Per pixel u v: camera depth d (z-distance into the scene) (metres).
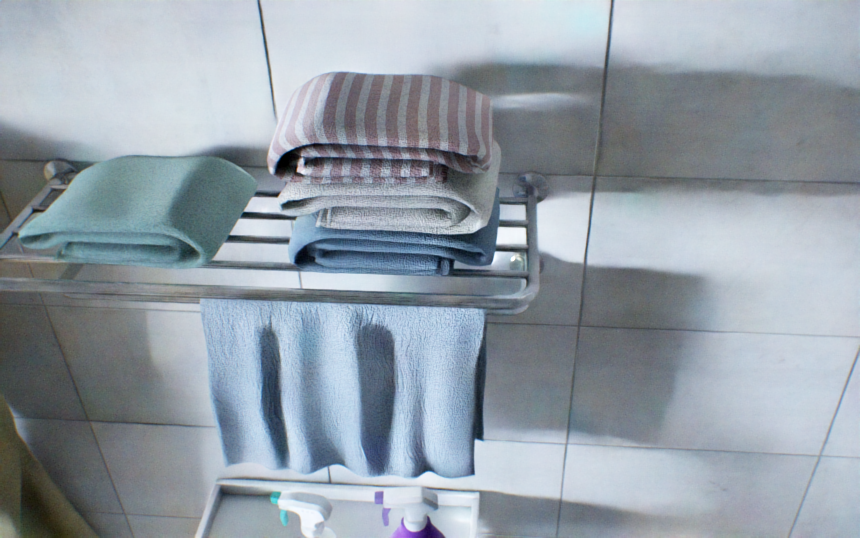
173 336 1.256
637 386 1.248
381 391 1.141
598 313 1.170
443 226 0.849
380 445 1.207
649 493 1.390
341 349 1.080
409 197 0.849
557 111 0.993
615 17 0.921
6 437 1.293
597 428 1.307
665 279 1.127
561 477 1.382
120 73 1.004
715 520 1.419
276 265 0.914
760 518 1.407
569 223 1.085
